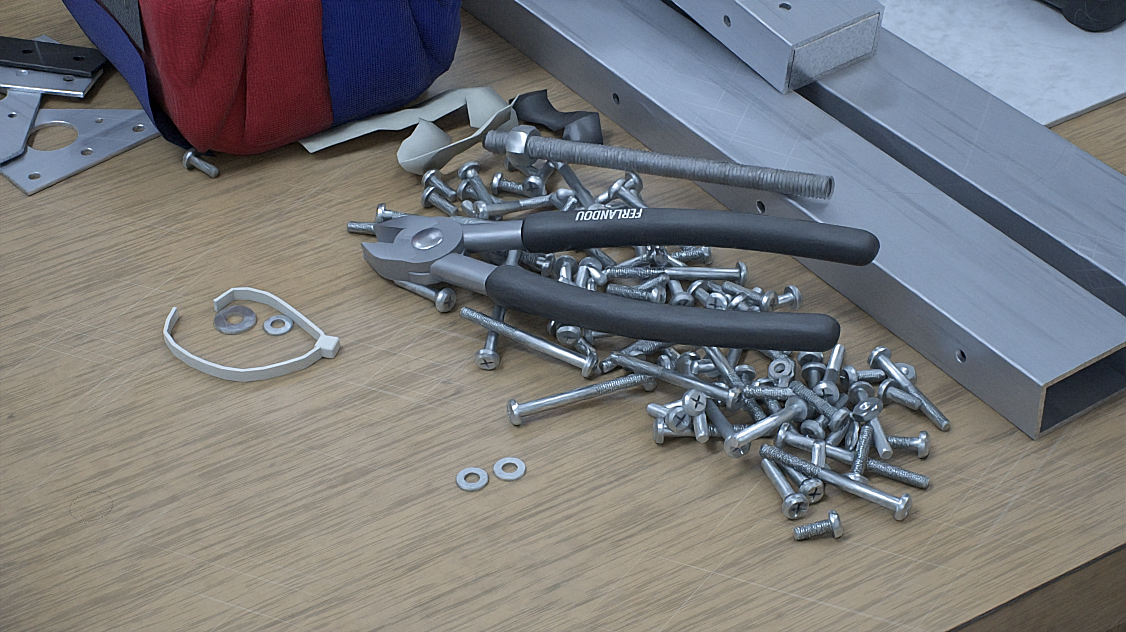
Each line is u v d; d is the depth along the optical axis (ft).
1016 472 2.445
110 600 2.320
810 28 2.884
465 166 2.854
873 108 2.884
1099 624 2.414
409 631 2.275
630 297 2.661
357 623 2.286
